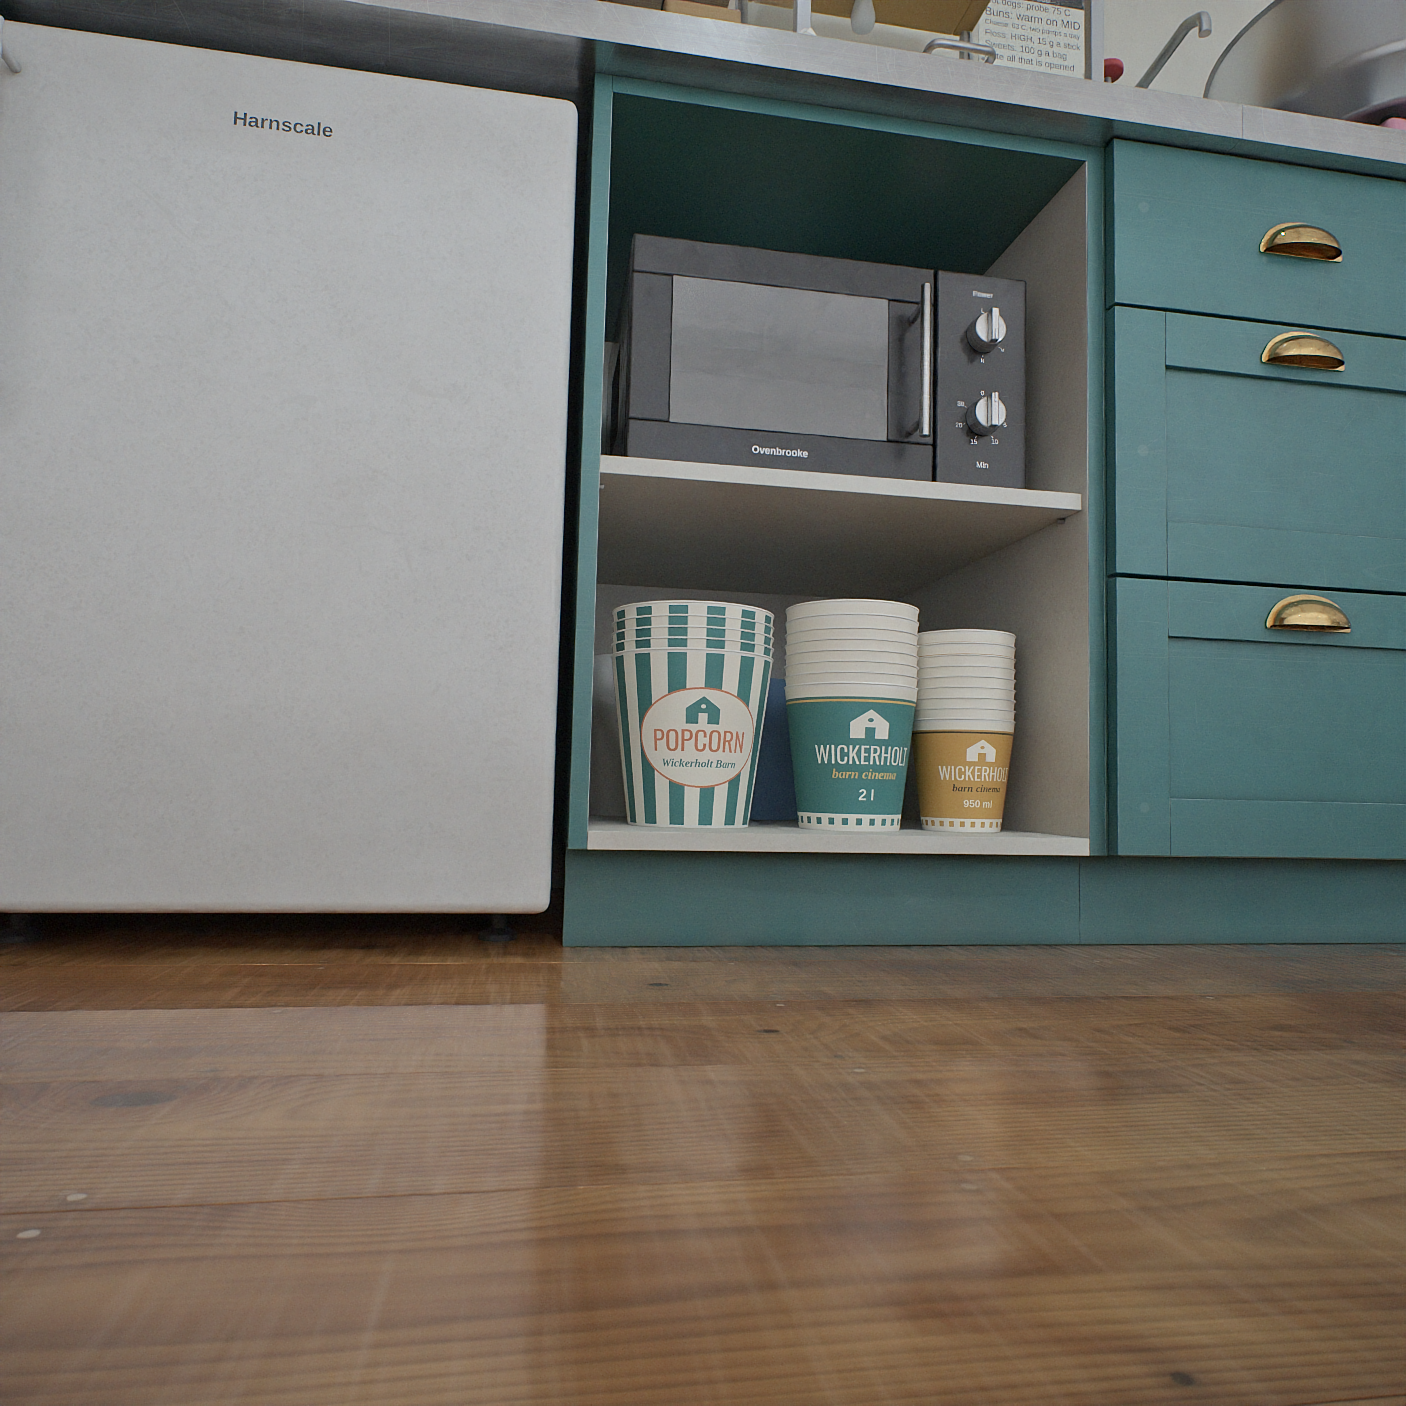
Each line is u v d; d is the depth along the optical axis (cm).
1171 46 137.9
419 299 95.5
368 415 93.9
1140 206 108.8
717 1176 42.4
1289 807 107.0
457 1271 33.7
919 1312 31.8
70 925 105.5
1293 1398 27.7
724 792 107.3
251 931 104.5
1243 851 105.7
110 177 91.2
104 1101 50.0
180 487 90.5
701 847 97.5
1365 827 108.5
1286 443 111.0
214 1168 41.9
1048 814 113.2
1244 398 110.4
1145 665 105.1
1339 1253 36.6
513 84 103.1
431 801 92.5
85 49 91.6
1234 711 107.5
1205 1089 56.6
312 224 94.2
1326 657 110.0
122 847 87.6
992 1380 28.2
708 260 109.2
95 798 87.5
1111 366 107.6
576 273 139.4
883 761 108.1
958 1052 63.4
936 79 102.7
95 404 89.7
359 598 92.6
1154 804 104.2
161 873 88.0
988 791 112.5
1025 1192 41.5
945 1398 27.3
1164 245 109.0
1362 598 110.4
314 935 102.9
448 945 98.8
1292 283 111.6
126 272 90.9
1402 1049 66.8
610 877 100.6
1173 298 108.8
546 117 98.9
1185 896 111.8
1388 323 113.5
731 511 112.6
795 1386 27.7
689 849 97.2
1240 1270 35.1
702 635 105.7
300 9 93.7
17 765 86.6
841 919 104.6
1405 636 111.1
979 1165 44.3
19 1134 45.2
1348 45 135.5
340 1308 31.2
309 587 91.9
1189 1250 36.6
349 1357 28.6
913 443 112.2
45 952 89.8
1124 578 105.4
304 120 94.7
